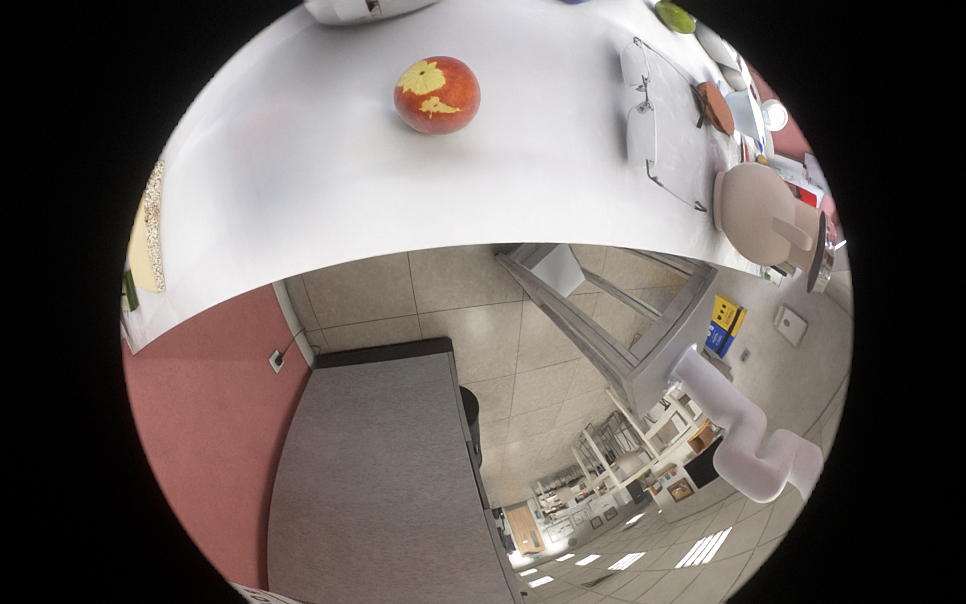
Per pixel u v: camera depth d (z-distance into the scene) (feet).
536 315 4.186
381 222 0.289
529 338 4.459
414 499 1.452
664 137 0.281
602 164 0.316
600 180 0.335
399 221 0.297
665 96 0.197
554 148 0.286
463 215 0.321
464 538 1.154
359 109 0.170
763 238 0.232
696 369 0.971
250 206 0.170
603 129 0.270
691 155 0.314
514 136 0.263
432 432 2.160
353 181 0.238
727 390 0.707
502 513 16.228
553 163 0.302
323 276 2.653
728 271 4.153
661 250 0.479
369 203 0.266
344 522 1.053
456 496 1.525
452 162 0.269
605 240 0.414
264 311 1.928
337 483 1.404
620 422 10.698
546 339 4.621
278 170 0.167
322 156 0.194
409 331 3.611
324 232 0.262
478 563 0.939
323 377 2.741
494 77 0.189
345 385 2.661
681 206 0.413
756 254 0.301
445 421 2.303
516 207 0.335
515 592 0.667
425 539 1.108
